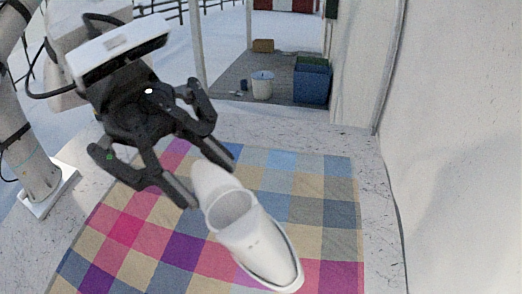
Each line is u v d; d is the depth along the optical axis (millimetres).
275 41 5072
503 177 140
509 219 116
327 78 2326
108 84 162
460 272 169
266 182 497
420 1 334
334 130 656
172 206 438
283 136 633
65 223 361
